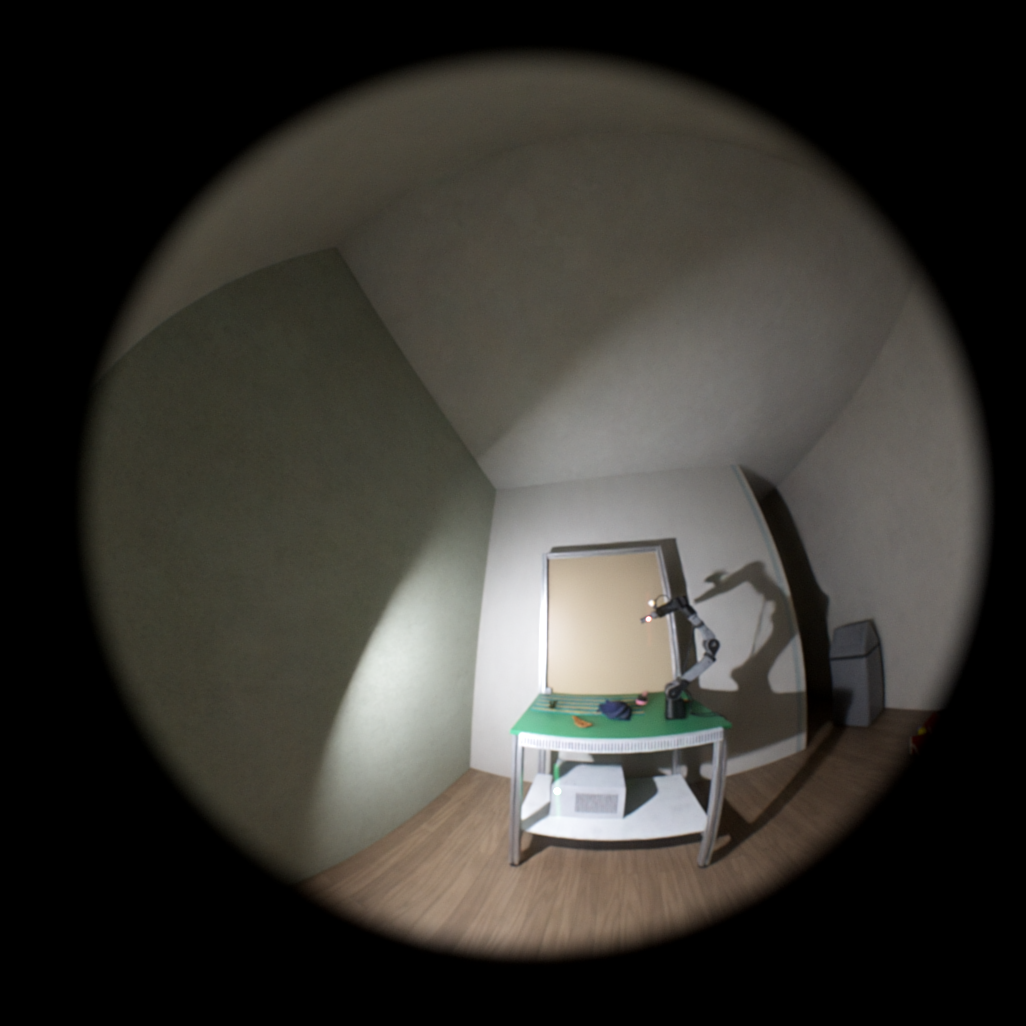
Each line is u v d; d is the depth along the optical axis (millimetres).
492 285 790
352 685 603
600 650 1249
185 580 189
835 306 406
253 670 298
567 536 1886
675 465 1866
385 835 320
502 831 512
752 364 935
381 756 570
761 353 857
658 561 1419
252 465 405
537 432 1633
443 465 1454
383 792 472
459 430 1628
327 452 673
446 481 1475
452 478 1552
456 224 535
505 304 873
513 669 1447
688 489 1786
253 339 331
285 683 375
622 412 1423
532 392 1331
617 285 757
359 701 603
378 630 802
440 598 1266
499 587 1810
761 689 876
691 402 1275
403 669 875
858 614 776
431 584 1207
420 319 908
